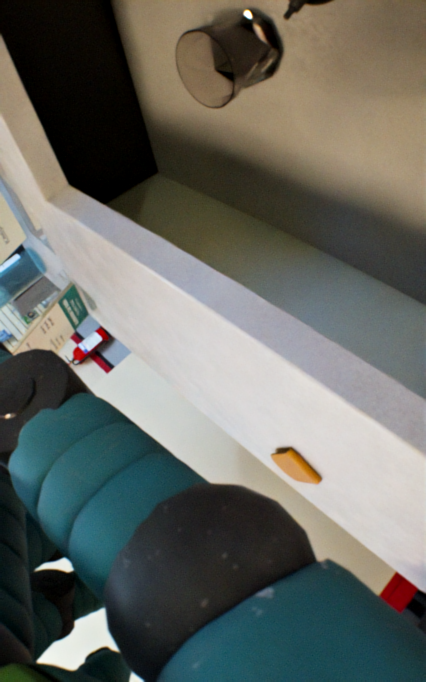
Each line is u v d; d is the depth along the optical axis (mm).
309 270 610
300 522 2979
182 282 374
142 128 738
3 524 53
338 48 380
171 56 555
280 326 330
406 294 554
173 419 3463
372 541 463
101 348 3898
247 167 616
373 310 552
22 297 942
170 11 493
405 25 318
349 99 415
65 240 547
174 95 614
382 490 338
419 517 319
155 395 3583
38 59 552
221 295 358
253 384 394
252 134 559
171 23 508
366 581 2727
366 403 281
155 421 3465
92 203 471
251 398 427
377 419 273
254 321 337
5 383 56
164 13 502
